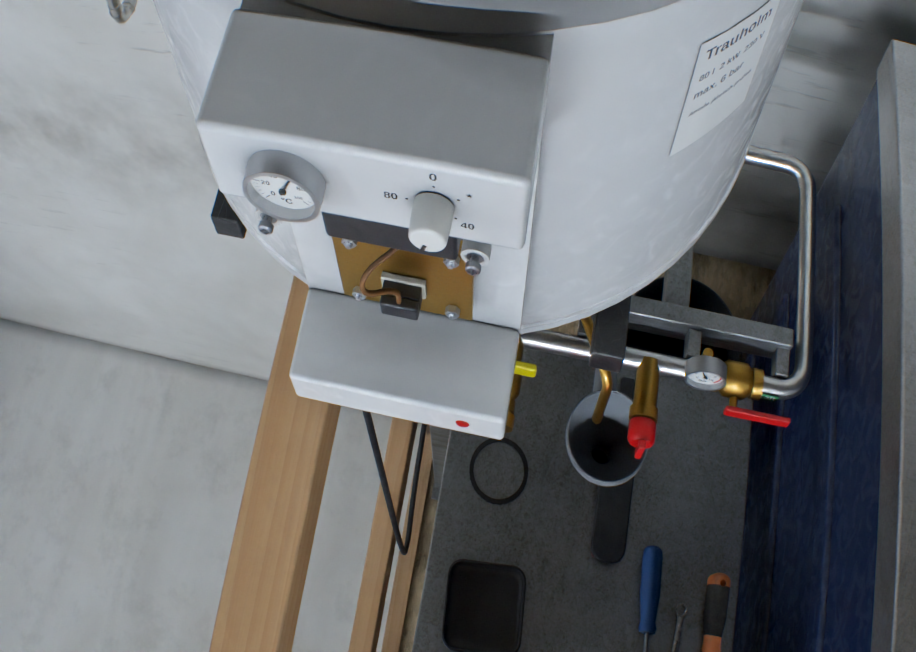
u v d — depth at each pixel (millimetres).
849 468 1083
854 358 1124
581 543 1359
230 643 925
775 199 1902
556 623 1320
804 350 1109
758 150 1203
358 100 494
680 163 689
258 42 508
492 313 774
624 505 1357
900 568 879
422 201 498
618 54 543
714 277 2118
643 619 1299
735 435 1409
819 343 1284
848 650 980
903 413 934
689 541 1356
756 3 569
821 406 1209
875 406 1026
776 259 2086
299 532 963
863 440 1049
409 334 786
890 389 976
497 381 771
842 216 1249
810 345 1112
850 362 1138
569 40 528
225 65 503
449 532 1367
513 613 1323
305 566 1004
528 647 1310
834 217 1263
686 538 1358
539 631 1317
